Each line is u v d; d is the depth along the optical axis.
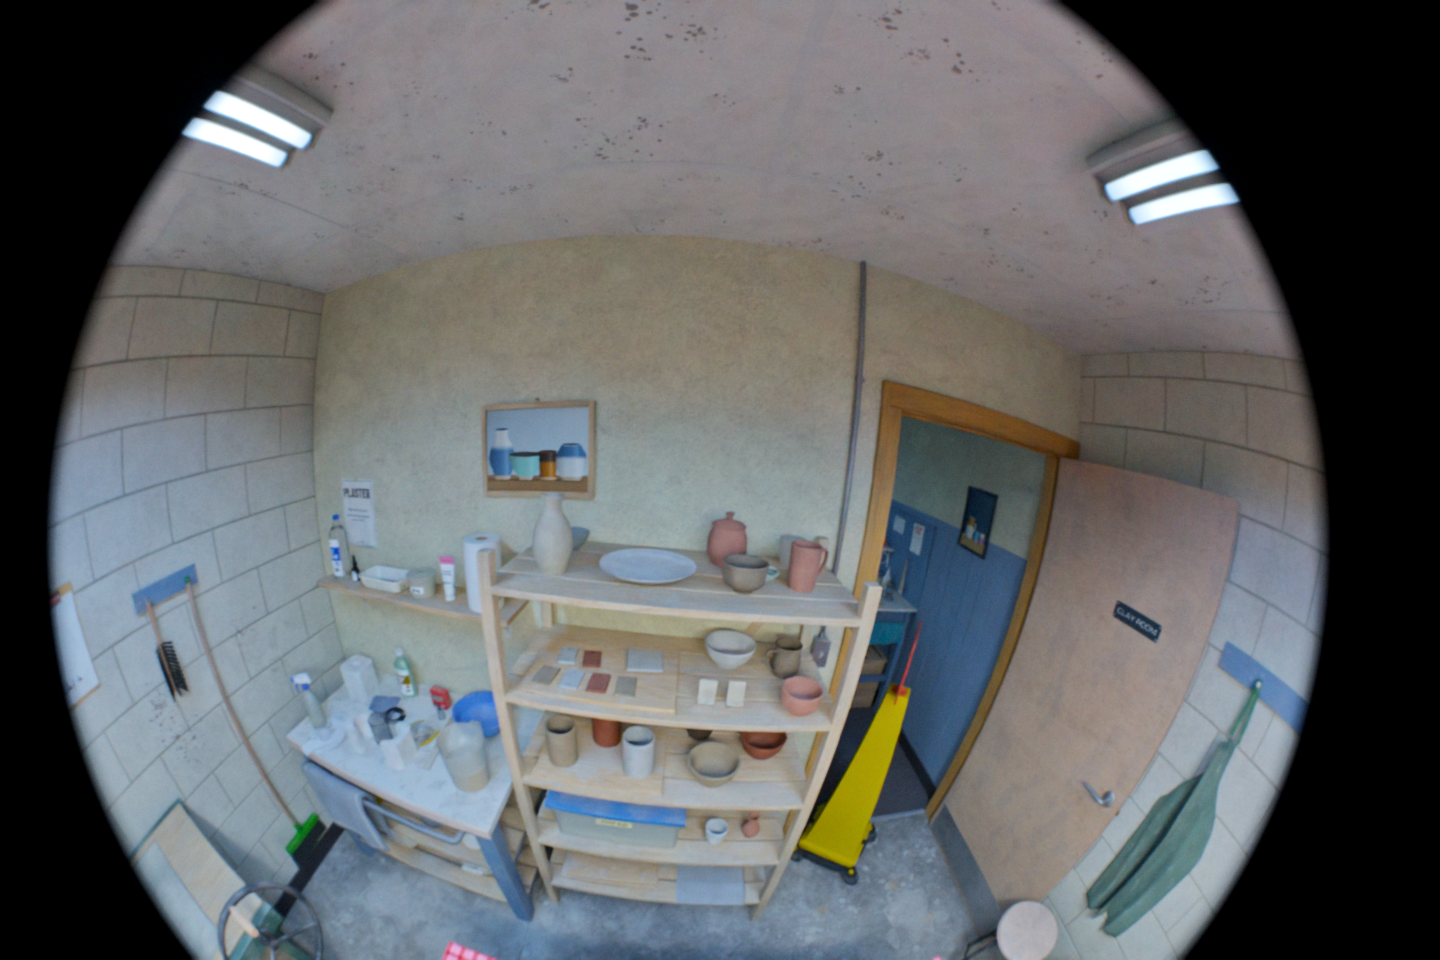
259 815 0.681
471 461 1.236
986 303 1.022
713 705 1.005
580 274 1.080
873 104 0.357
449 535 1.304
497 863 0.983
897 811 1.832
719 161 0.635
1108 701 0.782
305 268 0.761
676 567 1.078
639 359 1.151
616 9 0.203
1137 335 0.621
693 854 1.142
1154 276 0.331
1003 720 1.352
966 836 1.328
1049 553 1.229
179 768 0.349
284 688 1.039
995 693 1.495
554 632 1.294
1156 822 0.381
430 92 0.289
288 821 0.839
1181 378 0.516
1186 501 0.524
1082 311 0.724
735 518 1.268
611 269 1.076
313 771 0.853
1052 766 0.967
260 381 0.835
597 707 0.956
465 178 0.614
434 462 1.238
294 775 0.976
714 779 1.037
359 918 0.782
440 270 1.059
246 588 0.876
